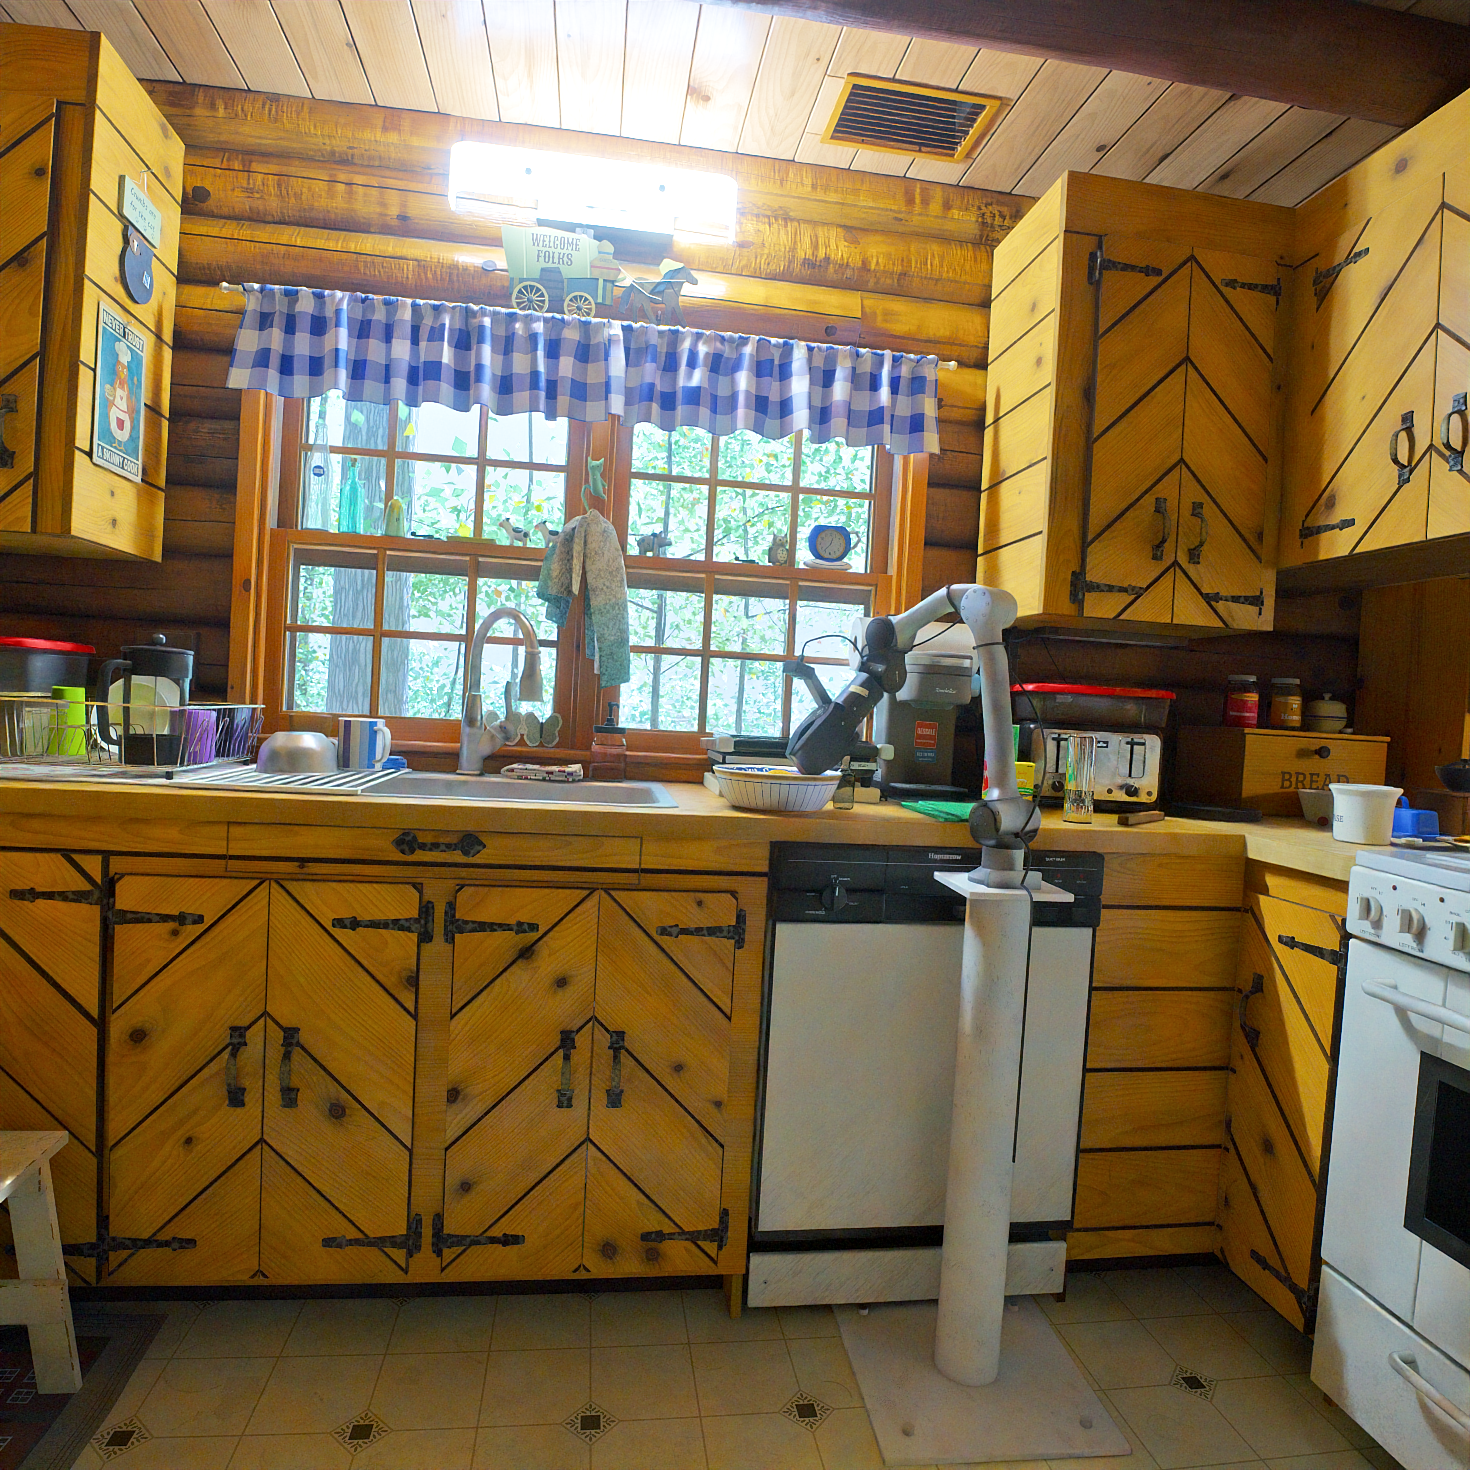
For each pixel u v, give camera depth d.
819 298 2.207
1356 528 1.758
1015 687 2.072
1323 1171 1.483
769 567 2.236
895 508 2.313
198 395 2.008
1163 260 1.912
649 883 1.574
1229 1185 1.691
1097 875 1.642
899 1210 1.630
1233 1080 1.731
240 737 1.881
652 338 2.061
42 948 1.418
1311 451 1.882
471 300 2.111
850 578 2.266
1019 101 1.932
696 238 2.154
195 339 2.023
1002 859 1.477
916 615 1.645
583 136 2.117
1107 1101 1.711
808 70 1.877
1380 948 1.372
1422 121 1.654
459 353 2.032
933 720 2.073
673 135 2.124
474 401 1.995
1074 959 1.661
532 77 1.942
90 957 1.428
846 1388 1.480
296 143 2.037
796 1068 1.593
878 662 1.705
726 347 2.113
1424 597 2.220
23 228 1.601
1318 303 1.876
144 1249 1.454
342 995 1.486
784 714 2.260
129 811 1.428
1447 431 1.536
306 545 2.090
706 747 2.025
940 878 1.549
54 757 1.625
